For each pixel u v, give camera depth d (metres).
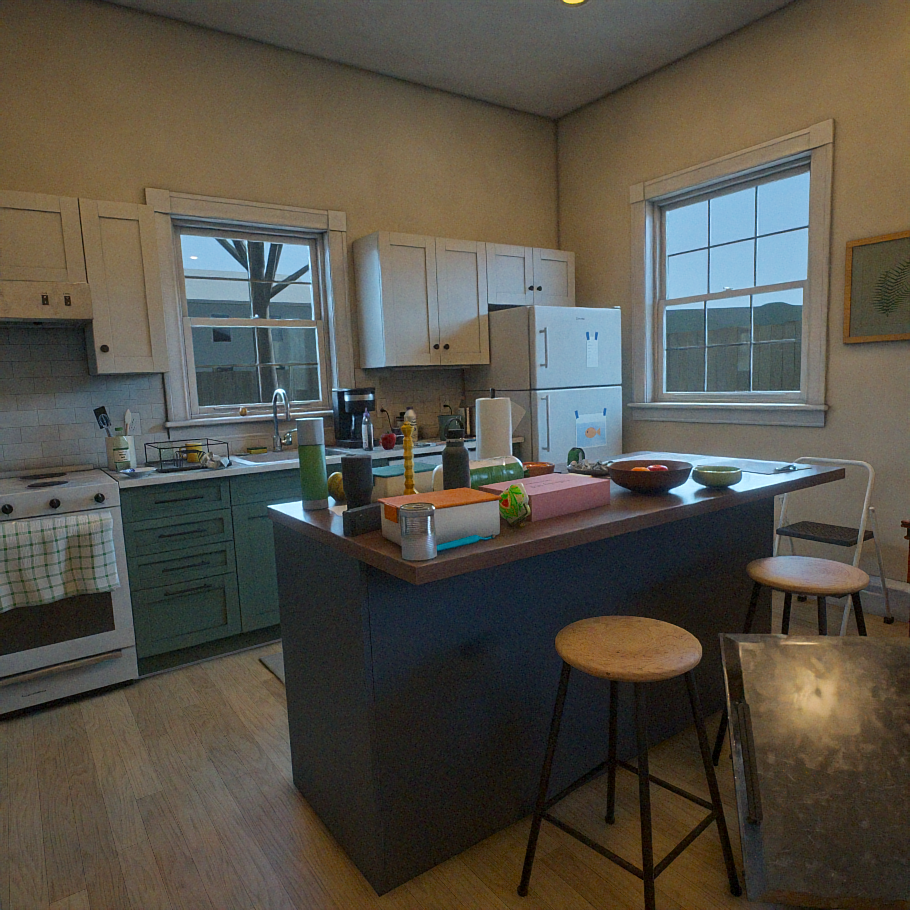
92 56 3.095
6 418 3.011
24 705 2.597
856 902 1.418
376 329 3.808
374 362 3.872
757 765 1.547
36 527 2.506
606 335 4.190
